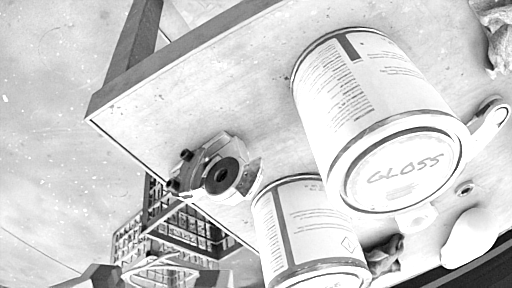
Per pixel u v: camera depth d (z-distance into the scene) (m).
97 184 1.459
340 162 0.233
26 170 1.351
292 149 0.397
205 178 0.339
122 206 1.574
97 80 1.132
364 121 0.228
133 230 1.565
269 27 0.296
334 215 0.389
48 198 1.481
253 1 0.303
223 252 1.395
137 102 0.329
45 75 1.083
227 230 0.483
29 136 1.238
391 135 0.225
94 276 0.158
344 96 0.251
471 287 1.214
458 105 0.385
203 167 0.357
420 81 0.249
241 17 0.294
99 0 0.951
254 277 2.189
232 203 0.338
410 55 0.331
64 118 1.212
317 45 0.303
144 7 0.490
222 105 0.345
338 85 0.261
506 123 0.418
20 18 0.928
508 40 0.302
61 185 1.436
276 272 0.358
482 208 0.558
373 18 0.301
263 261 0.389
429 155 0.239
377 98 0.234
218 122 0.358
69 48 1.036
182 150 0.366
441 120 0.219
